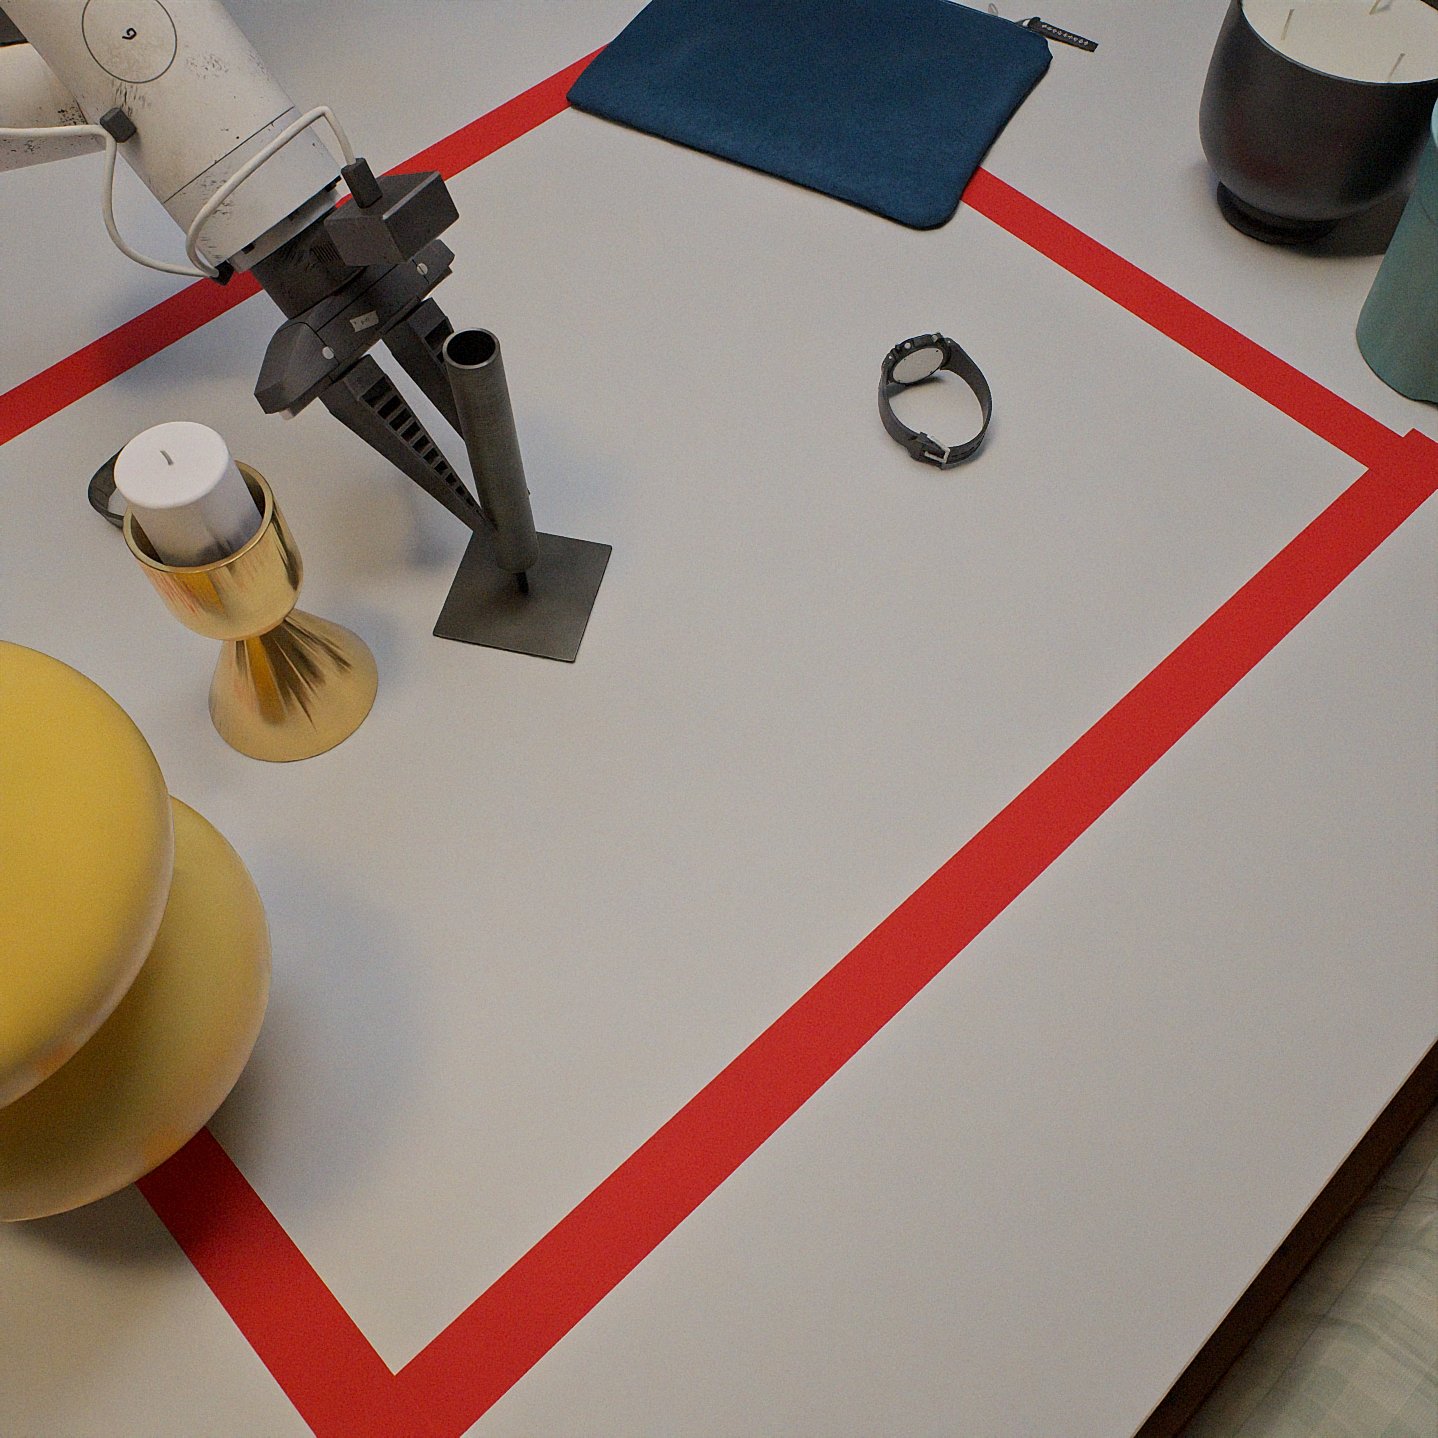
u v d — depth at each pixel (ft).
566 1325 1.927
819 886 2.272
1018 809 2.345
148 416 2.804
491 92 3.350
